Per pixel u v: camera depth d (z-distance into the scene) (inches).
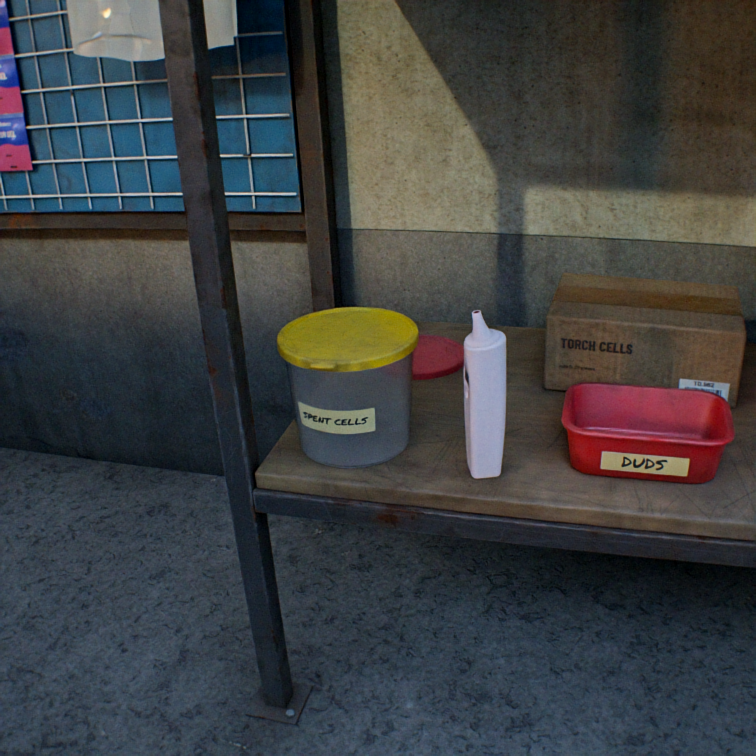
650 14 34.81
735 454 29.49
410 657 38.45
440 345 38.85
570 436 28.58
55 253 49.30
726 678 35.58
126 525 49.10
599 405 31.05
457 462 30.22
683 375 32.52
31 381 54.49
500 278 42.47
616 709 34.67
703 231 38.50
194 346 49.53
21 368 54.23
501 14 36.62
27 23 41.00
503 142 39.31
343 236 43.79
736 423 31.45
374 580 43.62
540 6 35.98
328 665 38.27
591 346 33.27
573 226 40.21
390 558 45.19
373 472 29.94
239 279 46.65
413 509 28.98
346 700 36.27
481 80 38.25
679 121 36.56
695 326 31.74
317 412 29.29
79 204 45.14
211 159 25.39
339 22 38.76
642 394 30.44
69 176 44.51
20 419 56.38
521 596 41.78
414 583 43.22
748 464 28.84
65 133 43.37
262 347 48.25
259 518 31.41
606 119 37.47
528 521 27.95
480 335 26.96
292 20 37.77
